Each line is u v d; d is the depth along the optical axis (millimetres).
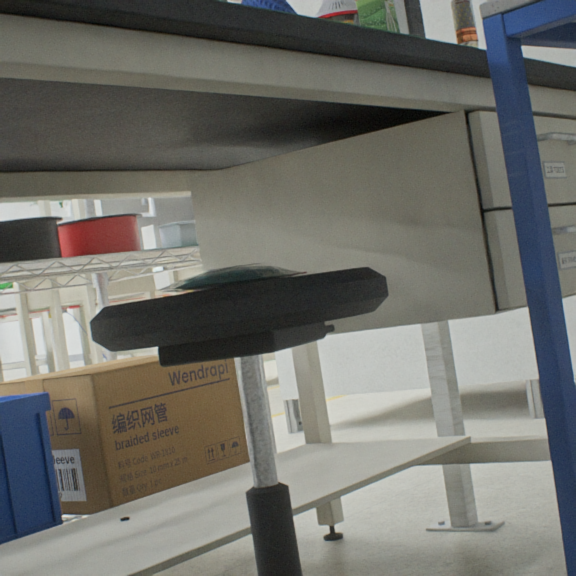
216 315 1097
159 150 1664
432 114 1720
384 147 1508
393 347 3621
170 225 5726
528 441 1882
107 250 2208
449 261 1462
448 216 1458
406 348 3592
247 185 1654
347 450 1992
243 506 1601
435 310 1480
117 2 875
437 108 1386
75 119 1306
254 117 1494
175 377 2104
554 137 1520
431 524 2158
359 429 3737
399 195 1500
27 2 809
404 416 3899
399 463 1767
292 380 3878
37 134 1365
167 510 1659
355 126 1727
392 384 3634
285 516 1241
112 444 1947
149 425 2028
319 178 1576
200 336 1113
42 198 1695
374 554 1990
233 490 1750
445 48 1302
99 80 928
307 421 2159
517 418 3415
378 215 1522
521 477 2482
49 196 1689
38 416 1864
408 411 4025
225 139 1656
